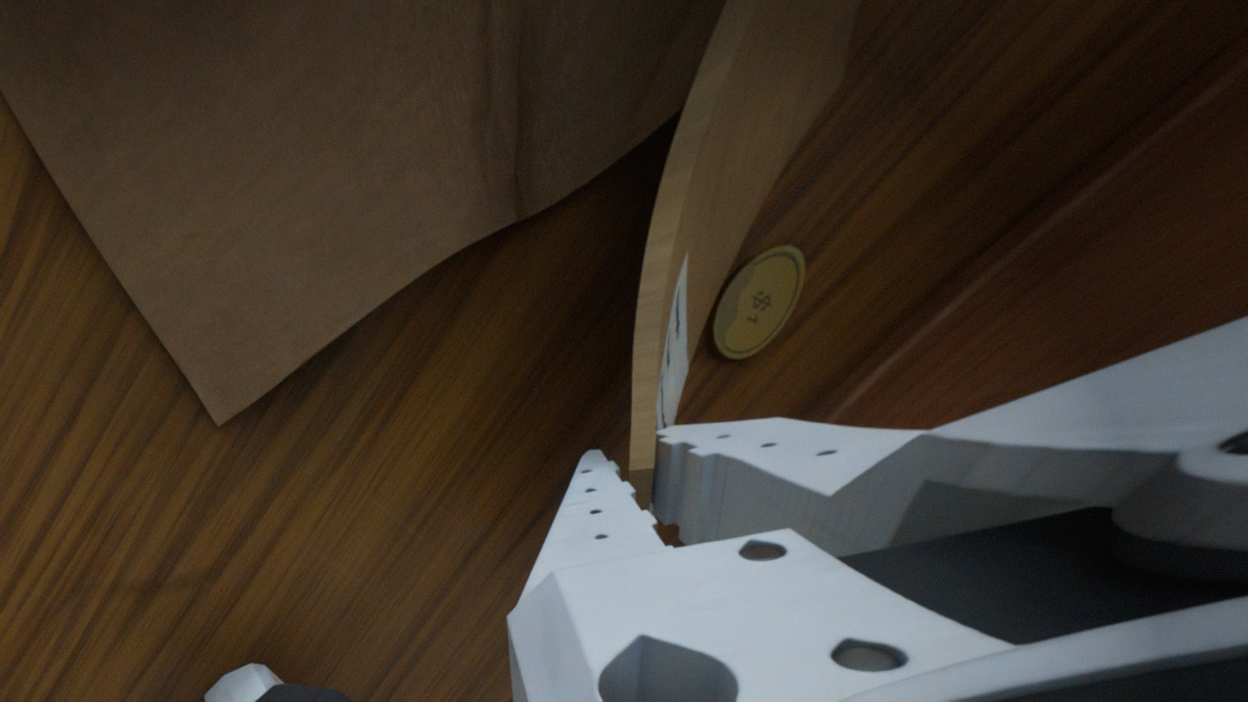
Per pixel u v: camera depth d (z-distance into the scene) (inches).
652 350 4.64
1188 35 7.66
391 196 5.43
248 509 6.91
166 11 5.28
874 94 7.07
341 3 5.24
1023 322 7.21
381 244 5.52
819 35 6.16
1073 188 7.73
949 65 7.18
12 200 5.54
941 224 7.70
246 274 5.65
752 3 4.64
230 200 5.44
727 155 5.58
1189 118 7.56
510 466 7.46
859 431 4.10
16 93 5.28
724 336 7.40
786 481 3.86
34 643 6.89
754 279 7.25
